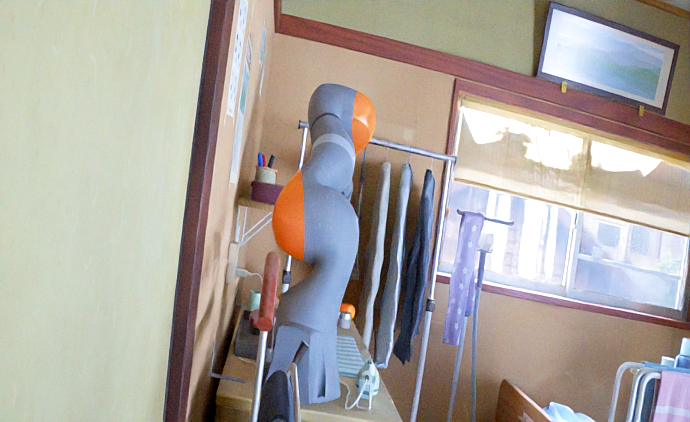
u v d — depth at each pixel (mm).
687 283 3428
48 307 361
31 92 297
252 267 3119
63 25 328
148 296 688
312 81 3095
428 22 3131
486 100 3189
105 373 523
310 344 1528
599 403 3339
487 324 3248
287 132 3098
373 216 2736
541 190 3266
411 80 3140
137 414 694
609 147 3276
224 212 1467
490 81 3155
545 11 3185
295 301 1594
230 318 2294
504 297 3249
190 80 794
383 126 3140
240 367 1715
